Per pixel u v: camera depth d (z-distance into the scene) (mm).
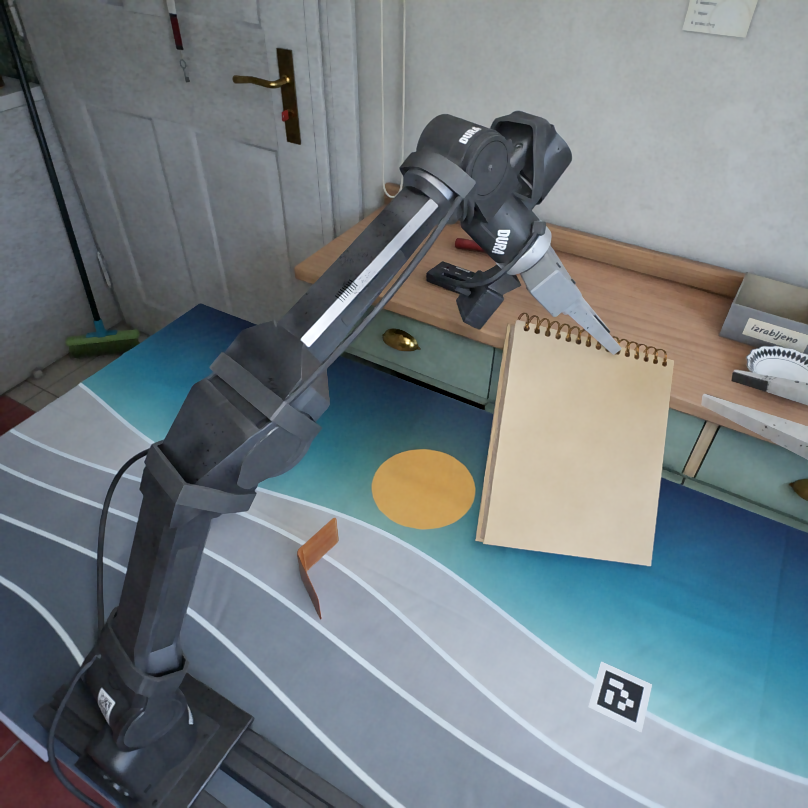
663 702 728
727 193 1158
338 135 1503
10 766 1349
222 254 1980
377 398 1118
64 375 2323
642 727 707
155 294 2308
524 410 643
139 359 1195
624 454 679
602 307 1216
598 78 1158
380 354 1394
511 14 1172
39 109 2005
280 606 814
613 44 1114
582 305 616
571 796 656
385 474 985
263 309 2026
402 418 1080
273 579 844
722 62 1047
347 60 1378
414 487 966
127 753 565
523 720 712
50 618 799
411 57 1320
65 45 1789
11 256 2093
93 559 864
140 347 1223
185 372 1167
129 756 565
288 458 487
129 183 2008
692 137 1135
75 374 2327
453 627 795
